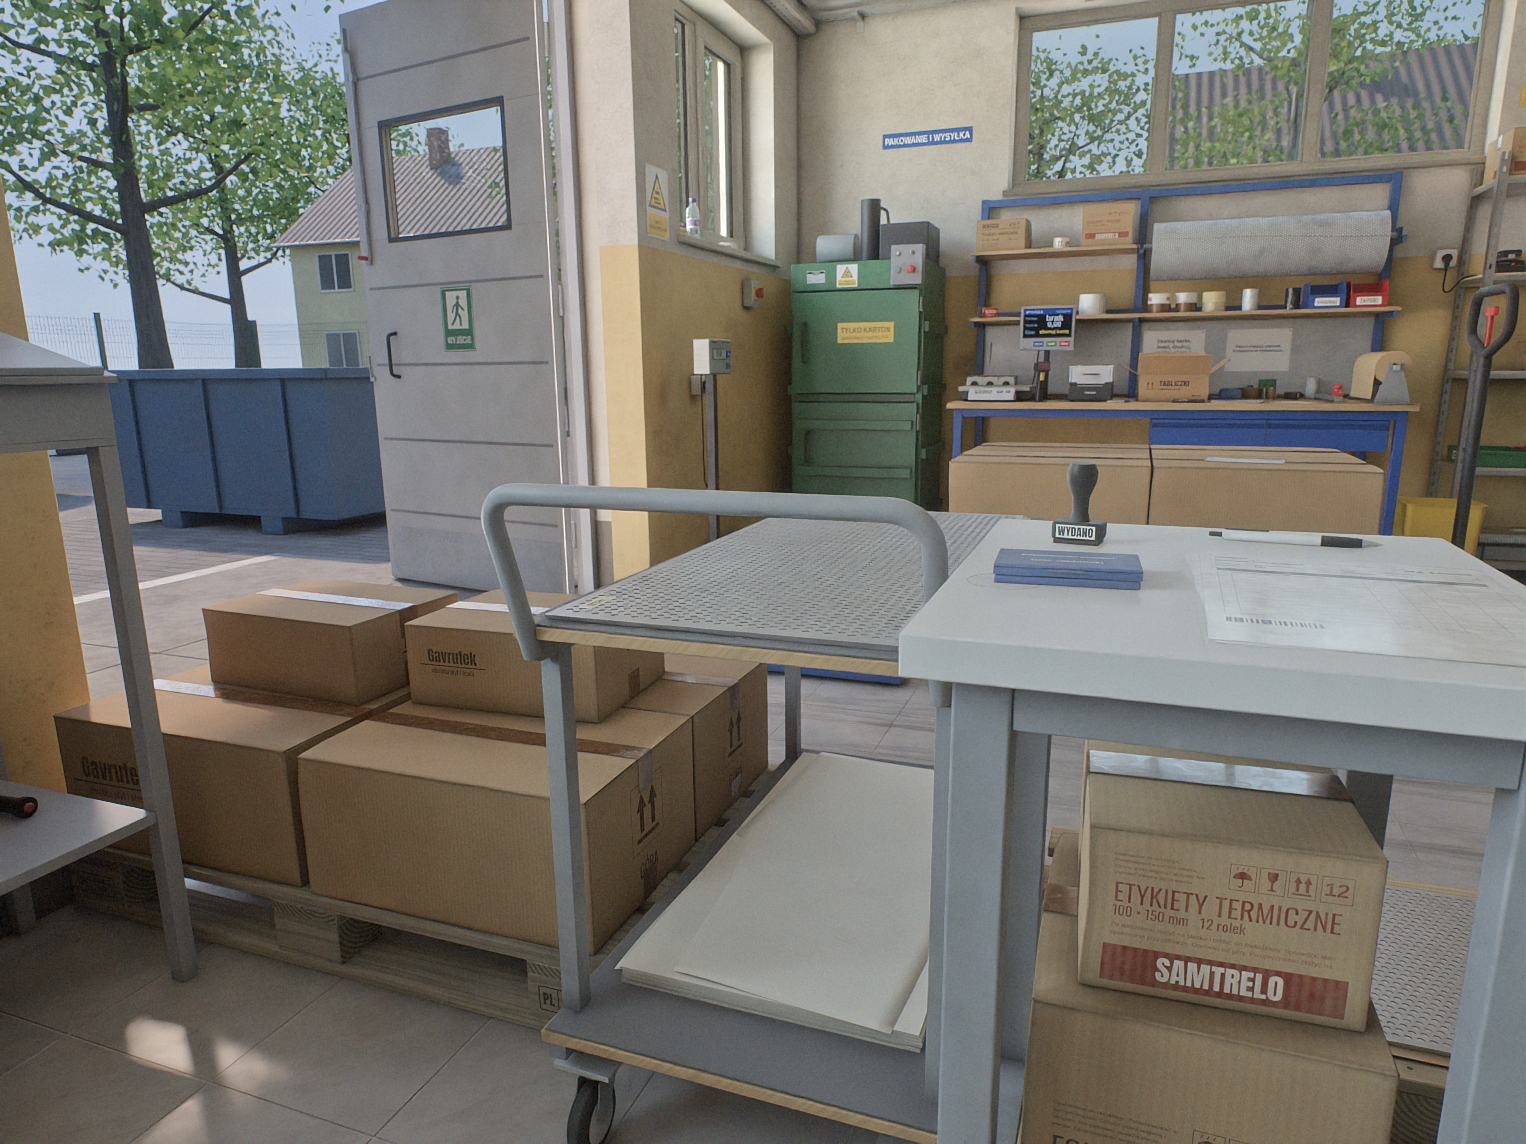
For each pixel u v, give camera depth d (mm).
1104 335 5143
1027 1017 1111
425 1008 1585
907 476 5055
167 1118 1356
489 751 1613
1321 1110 685
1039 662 589
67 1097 1398
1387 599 688
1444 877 1957
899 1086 1130
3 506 1754
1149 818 733
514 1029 1533
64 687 1877
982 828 657
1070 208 5109
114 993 1631
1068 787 2390
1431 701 519
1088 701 615
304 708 1821
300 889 1679
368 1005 1594
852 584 1267
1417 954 1501
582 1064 1263
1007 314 5267
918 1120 1079
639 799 1586
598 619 1104
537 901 1491
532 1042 1503
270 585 4740
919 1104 1102
